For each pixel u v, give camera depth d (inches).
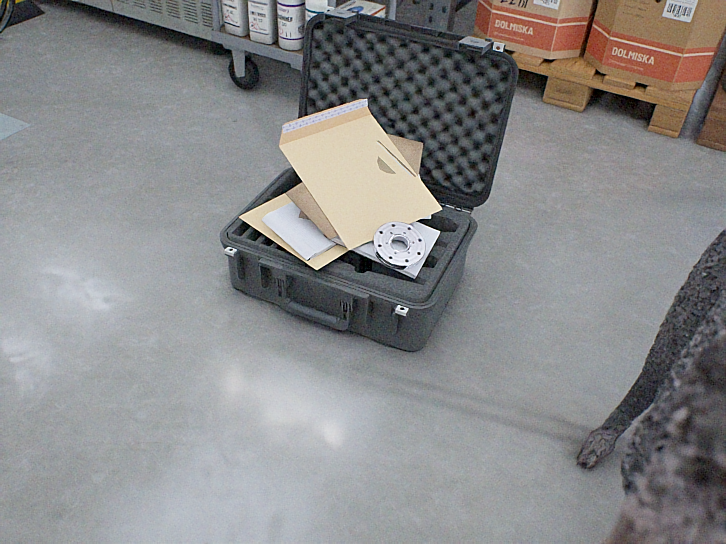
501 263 68.51
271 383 55.45
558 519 47.39
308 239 57.30
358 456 50.55
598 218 75.23
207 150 82.42
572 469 50.53
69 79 95.11
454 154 63.45
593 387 56.66
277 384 55.40
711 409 15.94
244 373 56.13
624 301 64.98
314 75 65.71
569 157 85.00
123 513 46.29
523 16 92.23
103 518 45.95
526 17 92.11
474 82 59.84
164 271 65.31
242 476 48.85
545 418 54.00
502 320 62.26
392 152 62.67
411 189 60.90
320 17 62.99
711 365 17.01
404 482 49.07
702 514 16.87
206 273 65.36
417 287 55.59
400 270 56.50
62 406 52.79
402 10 121.45
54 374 55.16
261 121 88.46
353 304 56.55
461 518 47.12
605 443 50.19
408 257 56.22
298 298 60.26
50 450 49.77
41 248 67.09
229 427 52.00
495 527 46.73
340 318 58.25
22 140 82.27
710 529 16.79
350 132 62.87
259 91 94.92
